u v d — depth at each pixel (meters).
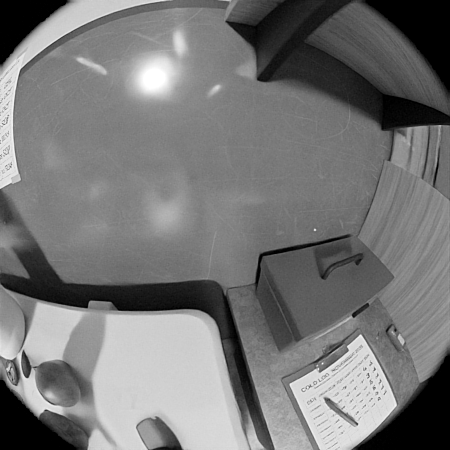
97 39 0.076
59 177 0.174
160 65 0.133
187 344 0.185
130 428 0.059
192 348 0.181
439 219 0.110
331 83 0.164
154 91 0.152
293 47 0.086
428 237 0.145
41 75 0.066
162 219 0.252
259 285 0.332
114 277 0.303
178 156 0.206
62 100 0.115
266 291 0.295
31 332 0.115
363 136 0.223
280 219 0.295
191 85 0.157
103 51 0.095
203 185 0.235
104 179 0.199
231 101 0.177
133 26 0.083
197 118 0.183
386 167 0.258
